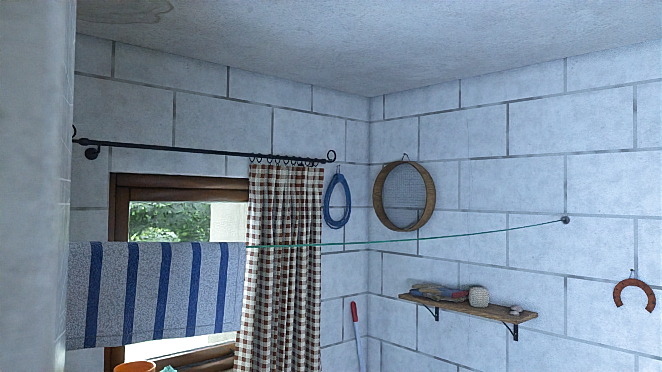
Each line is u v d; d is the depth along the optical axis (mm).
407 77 2070
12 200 62
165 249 708
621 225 1588
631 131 1575
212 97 1876
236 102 1949
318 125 2248
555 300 1742
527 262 1826
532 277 1809
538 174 1805
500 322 1901
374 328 2412
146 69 1702
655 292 1509
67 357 1518
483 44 1611
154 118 1719
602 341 1620
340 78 2105
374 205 2351
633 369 1548
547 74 1792
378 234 2413
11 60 63
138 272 678
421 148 2226
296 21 1424
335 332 2302
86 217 1562
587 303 1659
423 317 2185
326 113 2283
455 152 2085
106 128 1608
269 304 1881
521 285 1840
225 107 1915
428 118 2202
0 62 62
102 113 1600
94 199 1579
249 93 1992
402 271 2287
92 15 1401
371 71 1980
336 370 2303
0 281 61
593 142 1662
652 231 1521
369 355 2432
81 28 1514
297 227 1981
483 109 1989
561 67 1754
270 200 1882
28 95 64
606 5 1273
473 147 2019
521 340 1833
